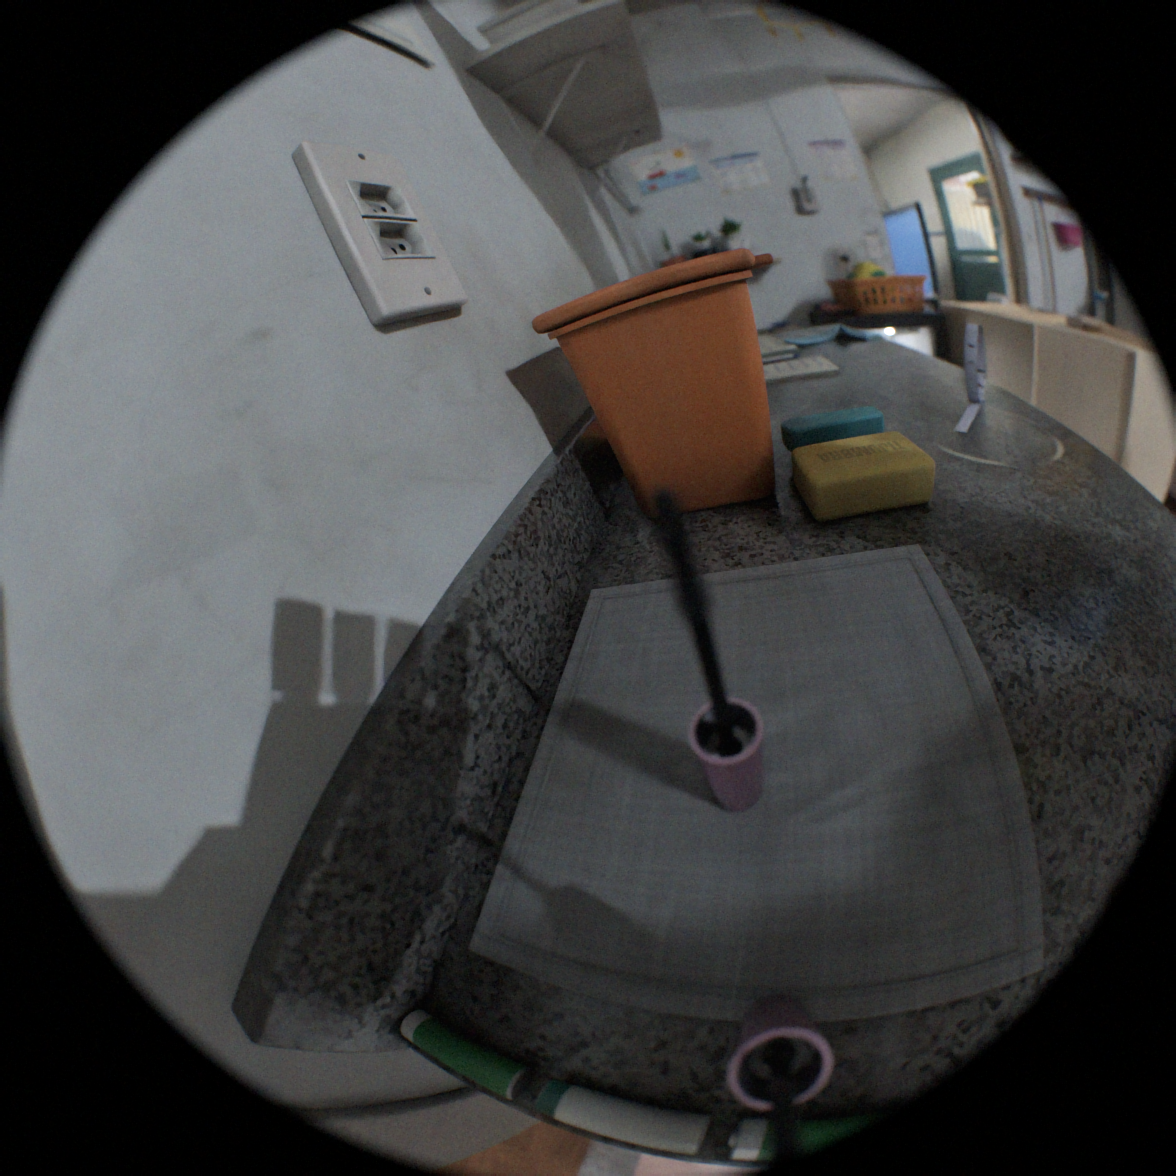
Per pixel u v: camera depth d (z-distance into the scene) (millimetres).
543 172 349
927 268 1825
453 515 177
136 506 53
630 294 168
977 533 146
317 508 111
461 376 190
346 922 71
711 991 66
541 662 198
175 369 58
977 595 124
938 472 194
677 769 132
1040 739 68
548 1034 67
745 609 179
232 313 72
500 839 135
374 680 126
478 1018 74
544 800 141
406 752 113
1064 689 71
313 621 106
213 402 73
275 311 87
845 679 129
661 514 52
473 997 82
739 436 218
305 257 93
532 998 79
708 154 978
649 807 124
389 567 140
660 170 1087
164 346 52
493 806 145
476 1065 52
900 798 87
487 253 218
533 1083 51
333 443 118
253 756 78
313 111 60
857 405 314
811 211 1022
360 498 129
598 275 497
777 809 105
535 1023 71
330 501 116
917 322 911
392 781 105
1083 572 90
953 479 183
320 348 109
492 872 124
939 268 2145
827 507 197
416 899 97
